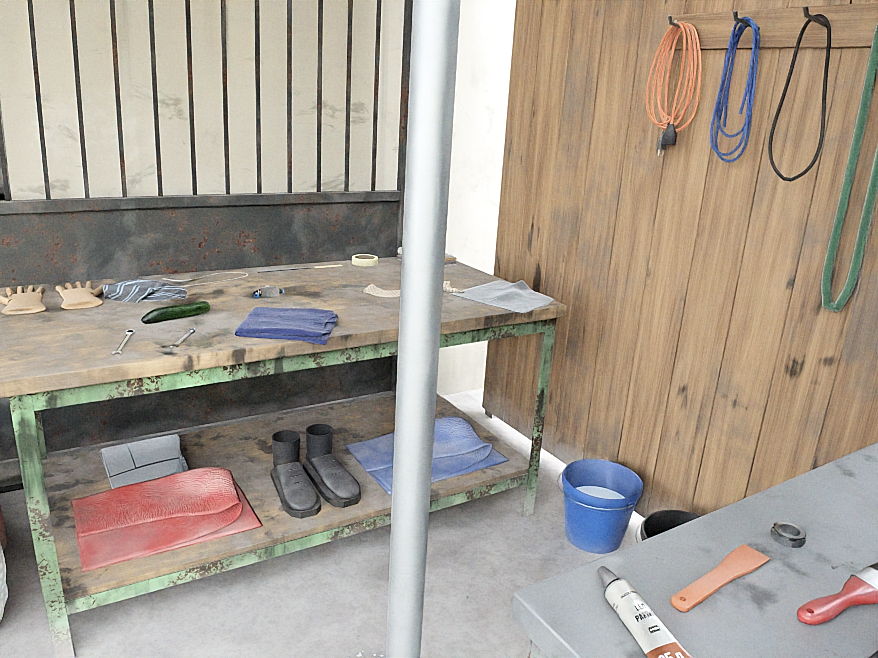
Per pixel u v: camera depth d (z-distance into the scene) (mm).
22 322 1769
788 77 1694
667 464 2295
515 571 2163
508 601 2027
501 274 2980
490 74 3021
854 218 1672
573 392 2665
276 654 1777
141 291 2044
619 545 2300
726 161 1894
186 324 1830
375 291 2221
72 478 2152
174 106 2390
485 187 3189
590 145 2430
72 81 2202
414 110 560
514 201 2842
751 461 2011
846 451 1757
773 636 766
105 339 1687
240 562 1889
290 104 2527
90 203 2262
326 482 2143
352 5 2534
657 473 2338
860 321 1689
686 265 2135
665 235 2192
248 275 2352
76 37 2106
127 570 1757
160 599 1941
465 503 2521
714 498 2142
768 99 1830
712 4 1937
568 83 2486
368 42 2688
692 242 2105
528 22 2631
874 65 1510
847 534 968
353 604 1977
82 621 1834
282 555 2170
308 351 1783
